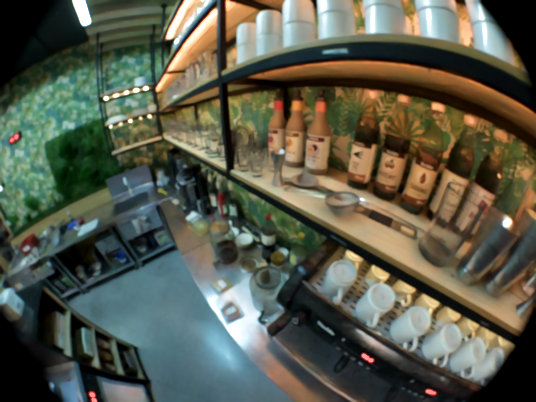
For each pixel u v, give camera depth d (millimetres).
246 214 1389
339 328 273
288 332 516
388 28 115
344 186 477
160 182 2040
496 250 81
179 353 964
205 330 1218
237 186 1330
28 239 624
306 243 925
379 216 335
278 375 443
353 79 394
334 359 368
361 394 227
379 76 296
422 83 222
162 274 1743
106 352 498
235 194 1414
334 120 544
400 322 214
